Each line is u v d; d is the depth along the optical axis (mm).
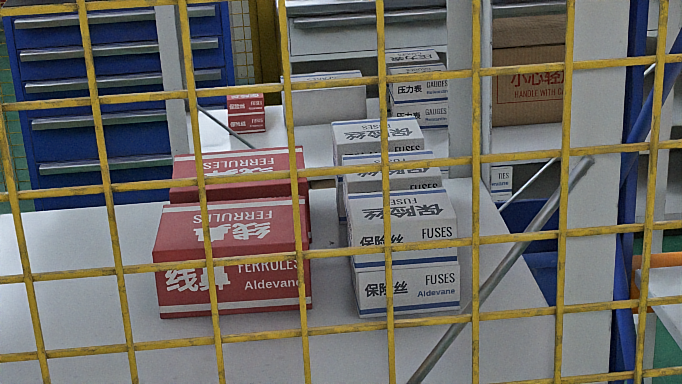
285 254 625
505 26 2432
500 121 2361
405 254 842
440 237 839
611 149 616
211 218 901
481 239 631
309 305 876
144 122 3626
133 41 3526
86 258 979
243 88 583
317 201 1068
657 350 3314
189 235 873
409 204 859
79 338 854
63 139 3625
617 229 636
